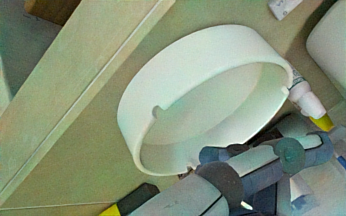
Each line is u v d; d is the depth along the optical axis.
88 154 0.241
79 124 0.207
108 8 0.199
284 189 0.120
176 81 0.174
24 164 0.234
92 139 0.228
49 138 0.216
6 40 0.449
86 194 0.295
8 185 0.243
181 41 0.184
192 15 0.177
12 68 0.416
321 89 0.360
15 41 0.463
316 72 0.316
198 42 0.182
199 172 0.110
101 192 0.306
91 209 0.328
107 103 0.204
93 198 0.309
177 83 0.173
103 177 0.283
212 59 0.174
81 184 0.275
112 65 0.187
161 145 0.269
